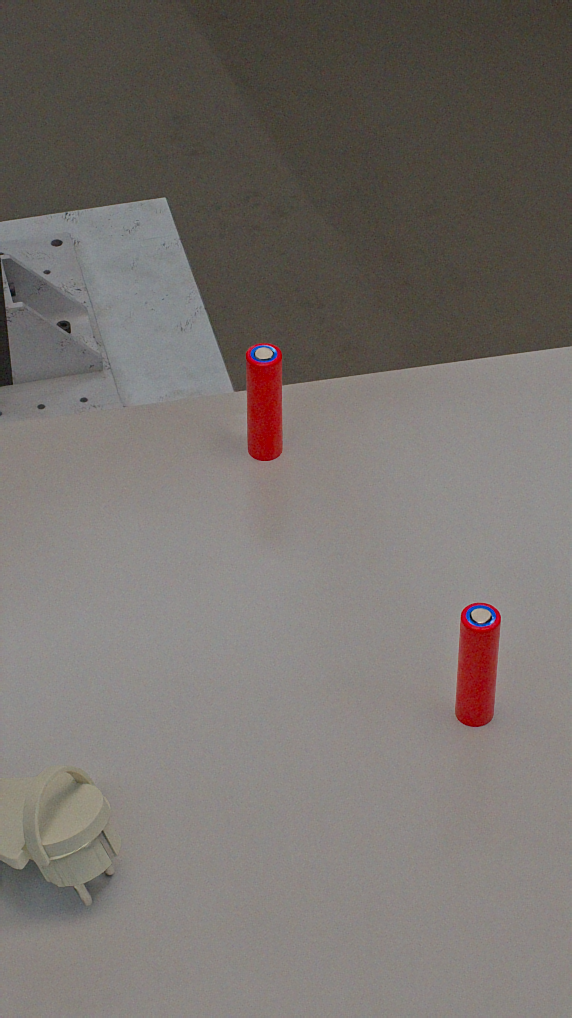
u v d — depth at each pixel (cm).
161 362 184.3
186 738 119.7
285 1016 108.4
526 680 122.3
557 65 295.9
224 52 298.0
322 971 110.0
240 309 263.7
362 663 123.1
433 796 117.1
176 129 286.9
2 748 119.3
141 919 112.1
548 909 112.4
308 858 114.5
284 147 284.3
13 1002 108.9
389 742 119.5
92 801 110.8
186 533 129.7
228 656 123.5
